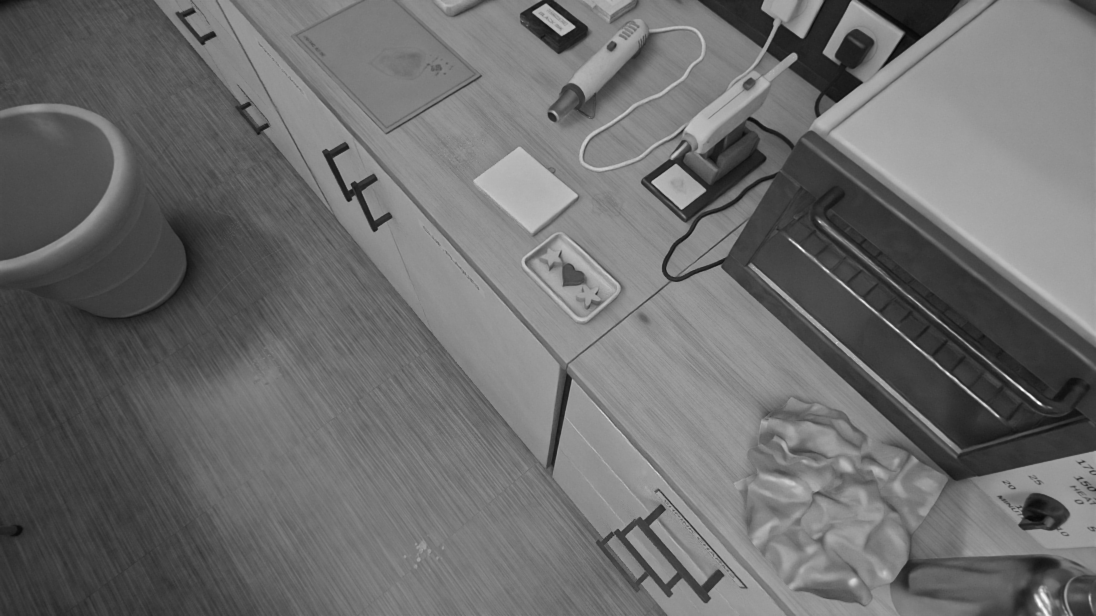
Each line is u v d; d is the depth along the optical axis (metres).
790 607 0.594
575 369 0.692
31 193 1.550
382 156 0.813
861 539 0.590
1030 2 0.575
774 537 0.605
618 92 0.874
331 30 0.905
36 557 1.413
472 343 1.153
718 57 0.909
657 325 0.719
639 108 0.862
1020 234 0.462
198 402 1.579
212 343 1.649
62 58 2.073
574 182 0.804
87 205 1.660
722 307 0.731
